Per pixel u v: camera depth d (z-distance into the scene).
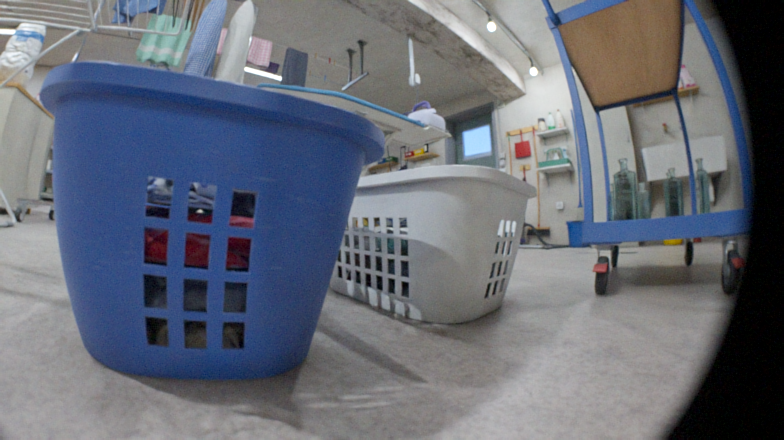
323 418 0.172
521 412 0.146
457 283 0.405
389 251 0.530
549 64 2.689
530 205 2.907
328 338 0.353
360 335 0.370
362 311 0.494
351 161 0.268
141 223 0.182
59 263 0.423
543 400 0.153
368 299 0.548
